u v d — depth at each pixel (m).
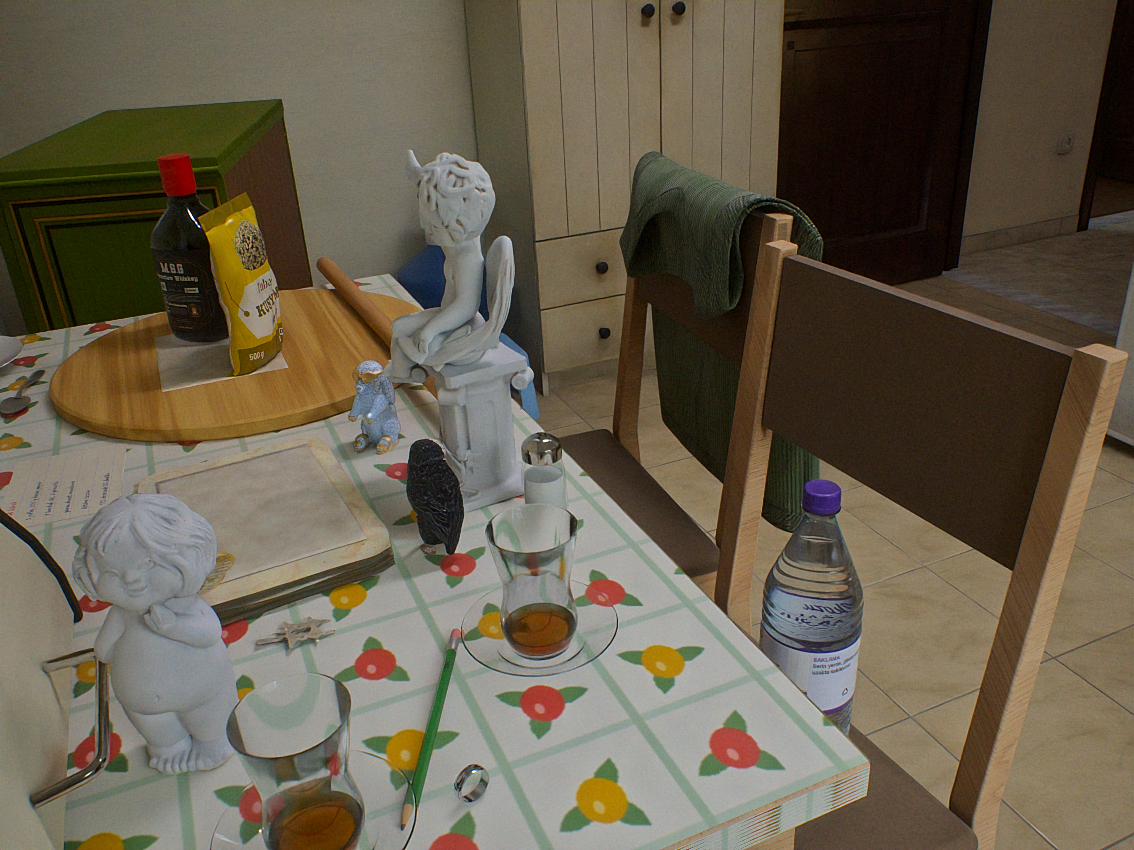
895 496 0.921
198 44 2.540
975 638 1.801
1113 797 1.456
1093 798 1.456
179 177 1.146
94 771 0.518
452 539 0.768
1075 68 3.827
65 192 1.564
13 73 2.398
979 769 0.863
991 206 3.927
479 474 0.858
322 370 1.113
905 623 1.850
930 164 3.494
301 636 0.694
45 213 1.574
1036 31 3.675
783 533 2.154
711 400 1.419
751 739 0.588
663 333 1.530
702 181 1.258
